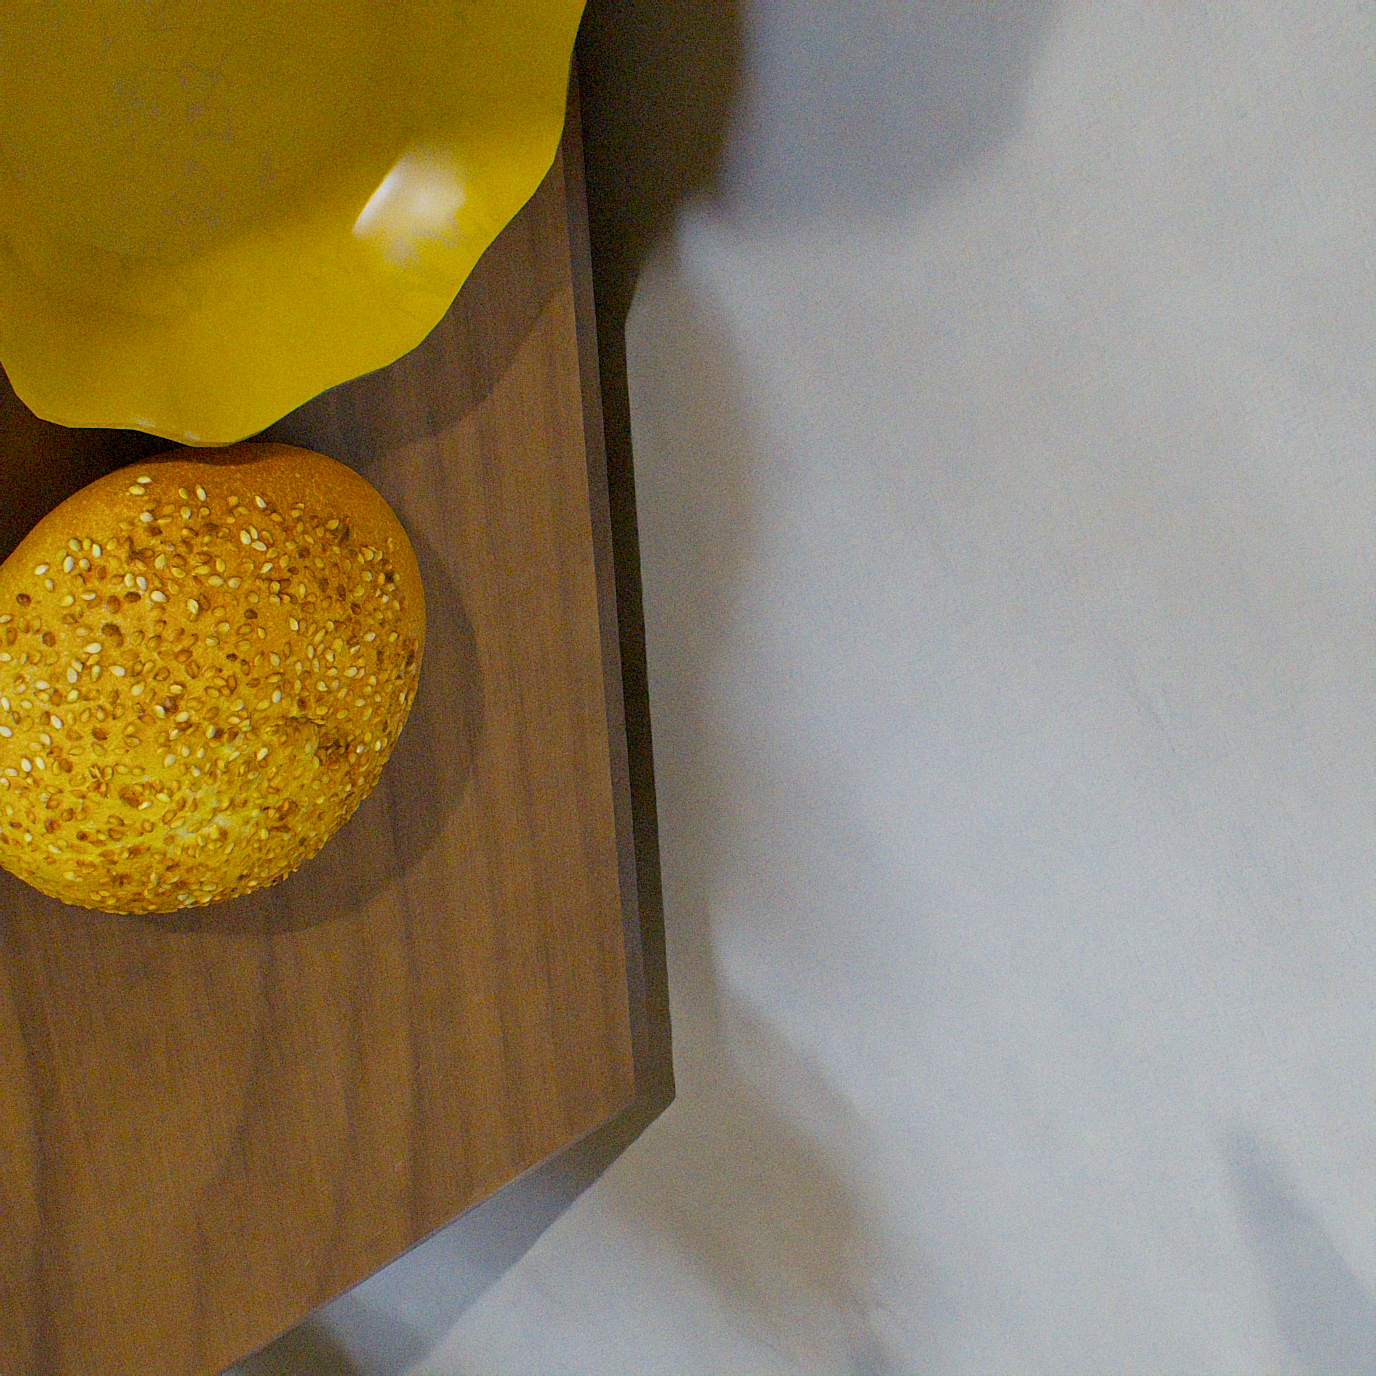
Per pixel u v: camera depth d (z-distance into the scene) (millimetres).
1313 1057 537
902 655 575
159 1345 615
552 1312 833
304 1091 606
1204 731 520
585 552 583
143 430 475
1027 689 551
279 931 581
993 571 543
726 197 553
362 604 507
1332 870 511
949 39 491
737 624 613
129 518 490
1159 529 505
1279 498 481
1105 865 557
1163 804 537
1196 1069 564
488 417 551
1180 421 490
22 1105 561
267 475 501
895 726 587
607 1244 787
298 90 487
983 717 565
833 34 511
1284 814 514
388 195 499
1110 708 536
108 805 493
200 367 486
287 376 491
